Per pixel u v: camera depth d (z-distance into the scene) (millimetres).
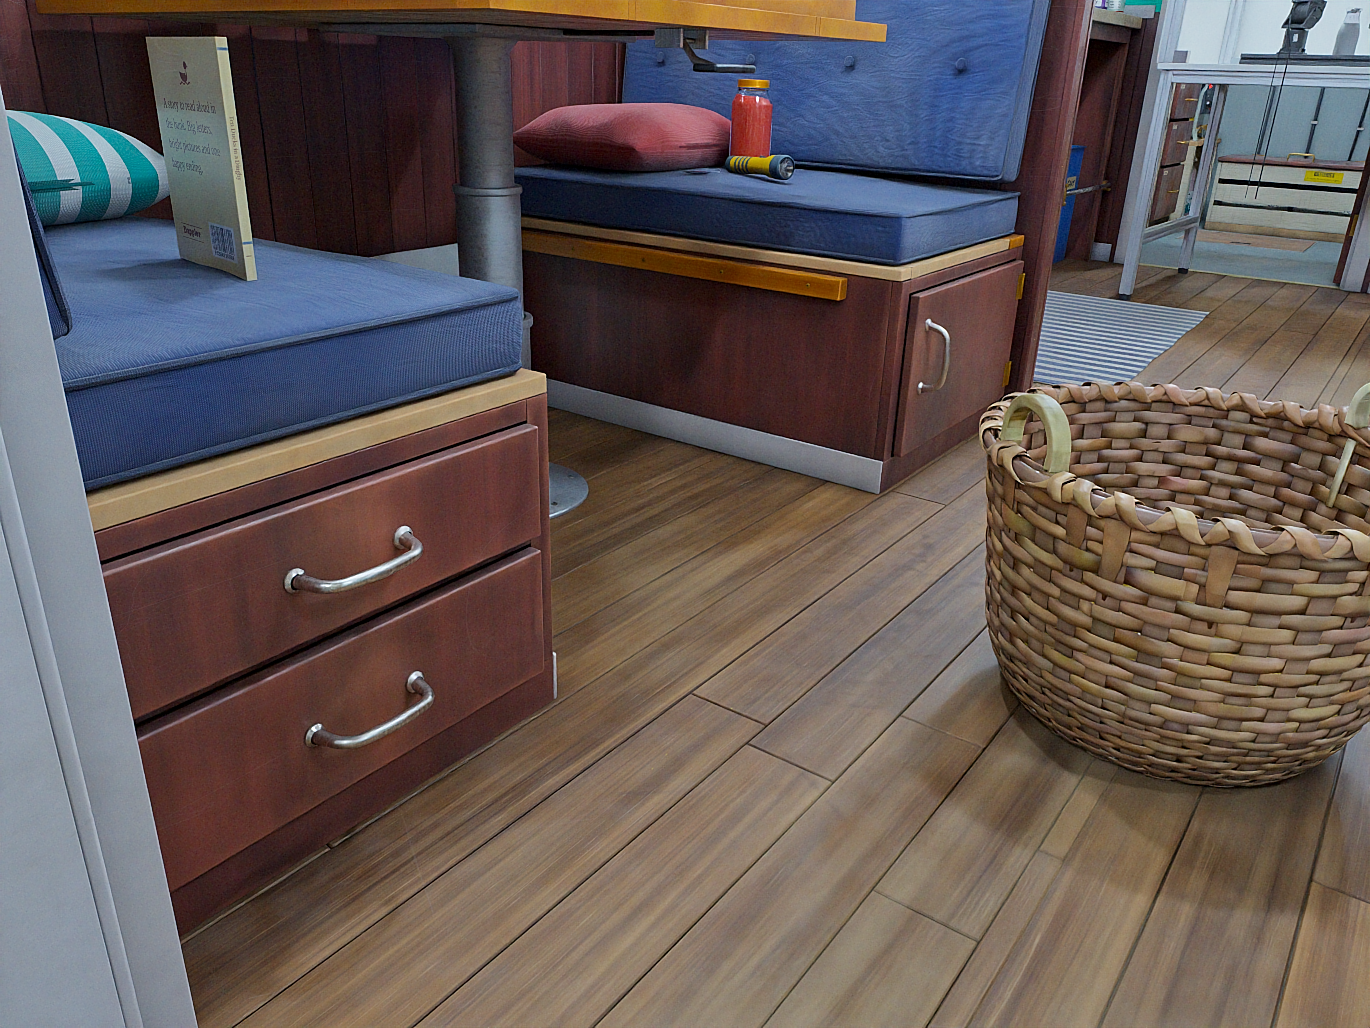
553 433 2069
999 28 1898
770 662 1287
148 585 739
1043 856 979
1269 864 978
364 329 873
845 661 1295
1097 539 985
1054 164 2011
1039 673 1102
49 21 1464
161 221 1285
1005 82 1911
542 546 1110
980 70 1933
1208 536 907
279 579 828
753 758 1107
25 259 521
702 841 985
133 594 732
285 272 985
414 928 876
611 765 1089
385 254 1976
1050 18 1940
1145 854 985
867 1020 804
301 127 1814
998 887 940
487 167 1536
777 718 1176
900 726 1169
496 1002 809
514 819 1007
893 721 1181
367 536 889
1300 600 923
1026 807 1045
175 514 761
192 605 771
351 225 1946
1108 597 998
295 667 863
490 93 1499
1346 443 1200
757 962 853
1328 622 931
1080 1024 805
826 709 1196
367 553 894
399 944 860
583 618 1377
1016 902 923
